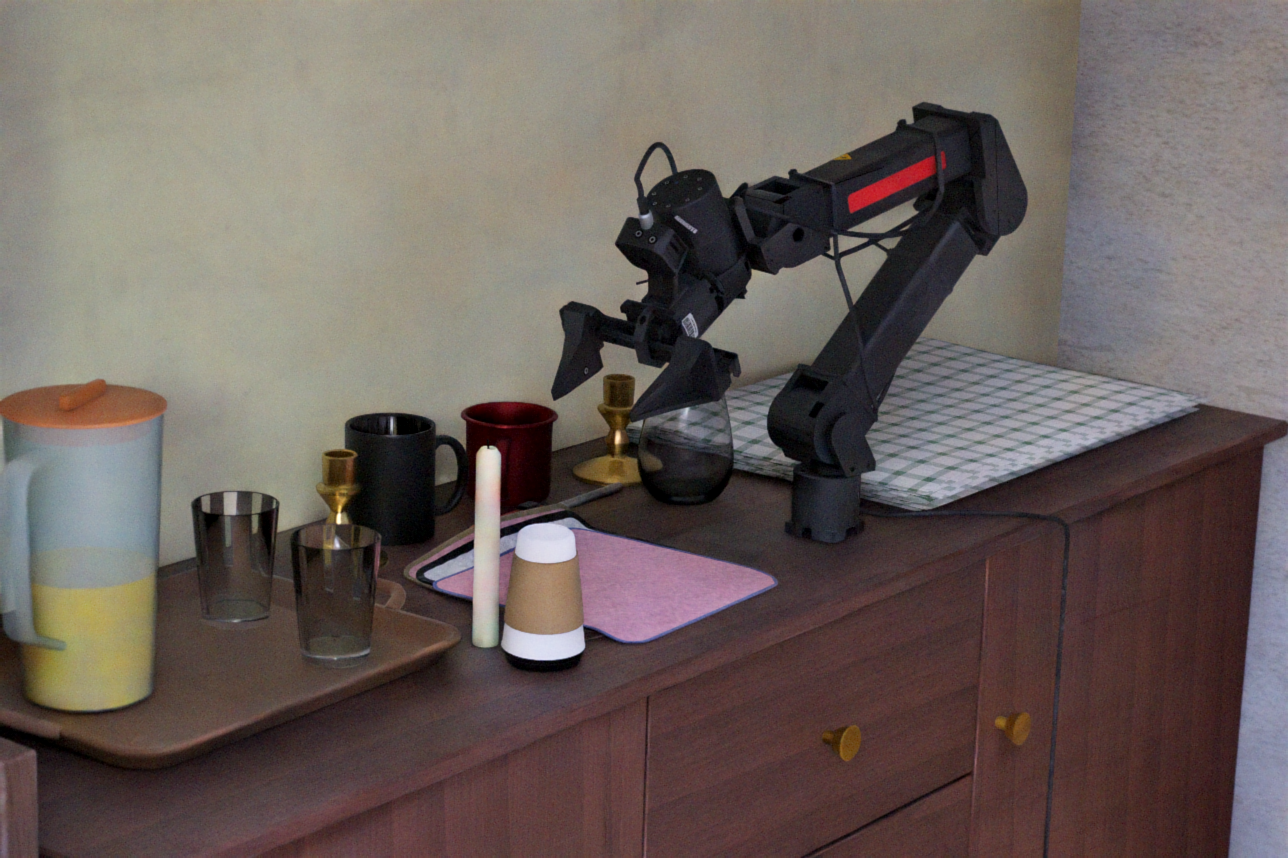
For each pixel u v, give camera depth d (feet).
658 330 8.051
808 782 8.364
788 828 8.326
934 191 8.698
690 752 7.874
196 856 6.367
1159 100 11.603
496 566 7.675
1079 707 9.572
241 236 8.327
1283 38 11.230
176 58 8.011
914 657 8.697
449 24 8.845
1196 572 10.062
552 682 7.478
